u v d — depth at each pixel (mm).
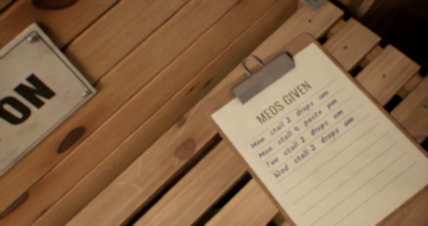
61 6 420
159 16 540
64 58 465
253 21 733
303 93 720
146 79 618
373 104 697
